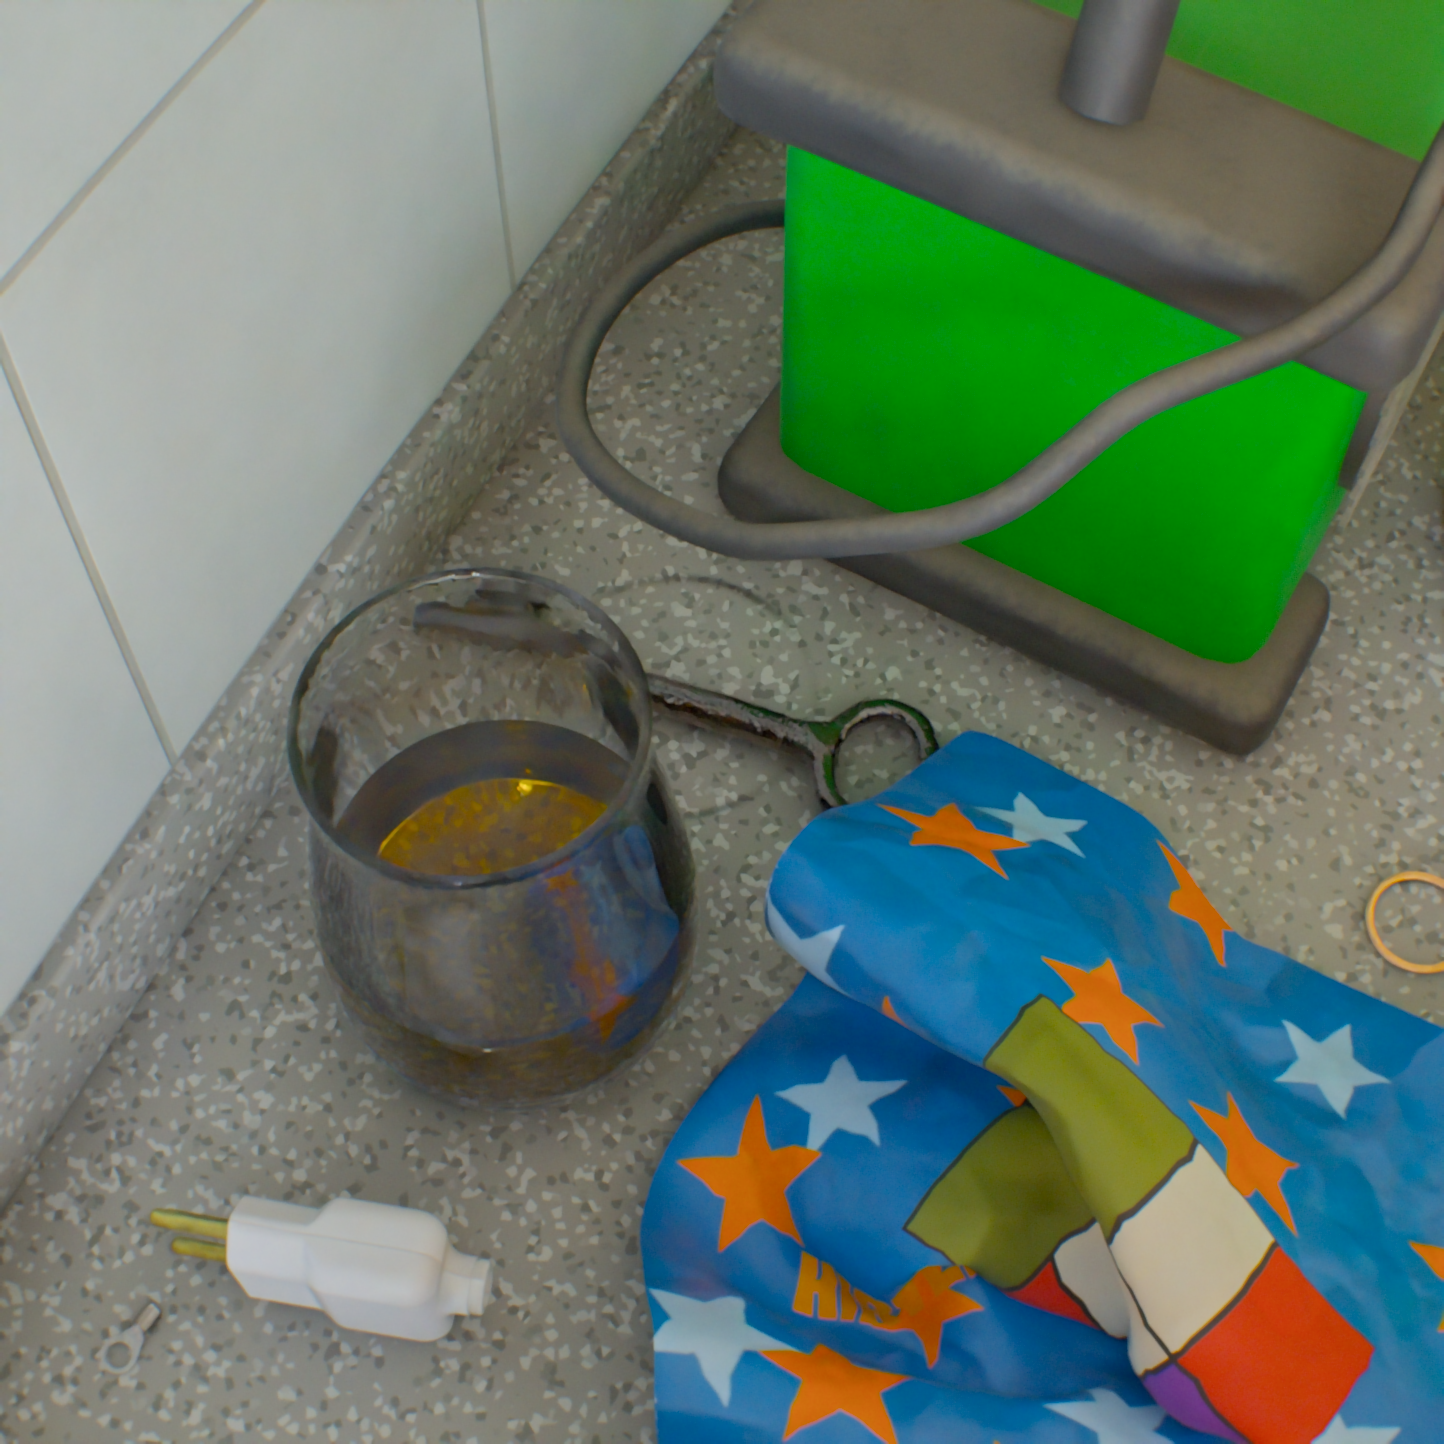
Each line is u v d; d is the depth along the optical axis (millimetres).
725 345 581
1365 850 503
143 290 382
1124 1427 406
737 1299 420
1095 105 400
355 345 470
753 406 570
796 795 511
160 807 463
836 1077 455
